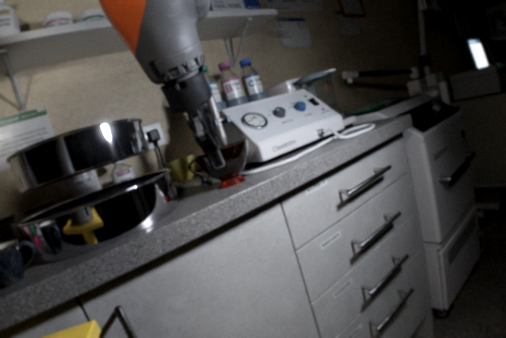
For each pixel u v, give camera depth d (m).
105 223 0.421
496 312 0.989
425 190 0.962
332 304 0.687
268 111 0.800
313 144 0.831
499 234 1.468
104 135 0.448
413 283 0.911
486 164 2.025
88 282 0.370
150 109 1.014
